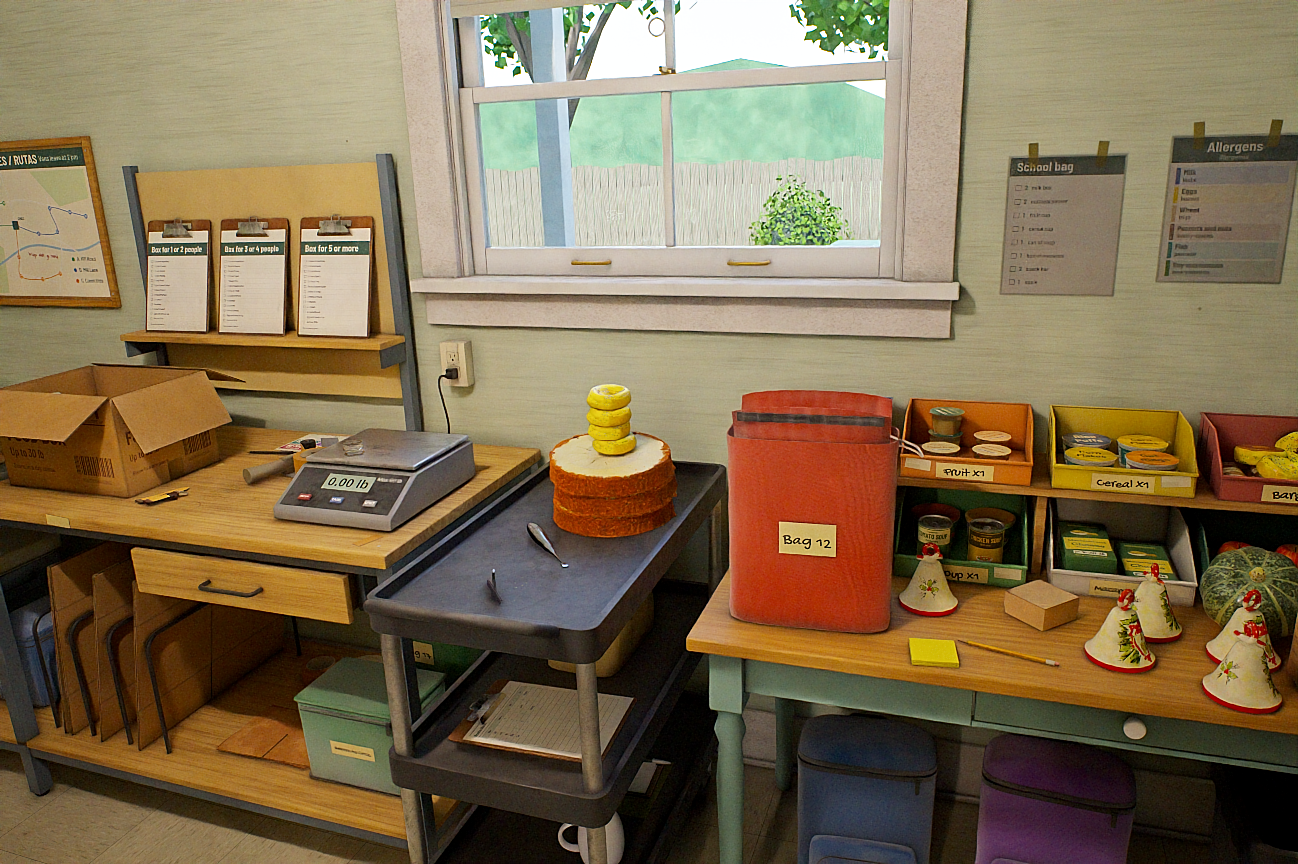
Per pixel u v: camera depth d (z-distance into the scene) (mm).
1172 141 1838
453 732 1844
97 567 2448
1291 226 1812
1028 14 1859
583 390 2423
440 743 1816
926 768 1925
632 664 2072
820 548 1669
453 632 1593
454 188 2383
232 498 2196
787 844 2249
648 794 2129
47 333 3005
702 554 2444
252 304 2568
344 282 2466
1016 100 1909
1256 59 1755
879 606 1682
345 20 2351
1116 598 1789
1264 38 1741
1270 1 1722
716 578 2321
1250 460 1814
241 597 2011
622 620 1625
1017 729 1609
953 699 1632
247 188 2541
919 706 1658
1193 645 1616
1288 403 1899
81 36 2633
